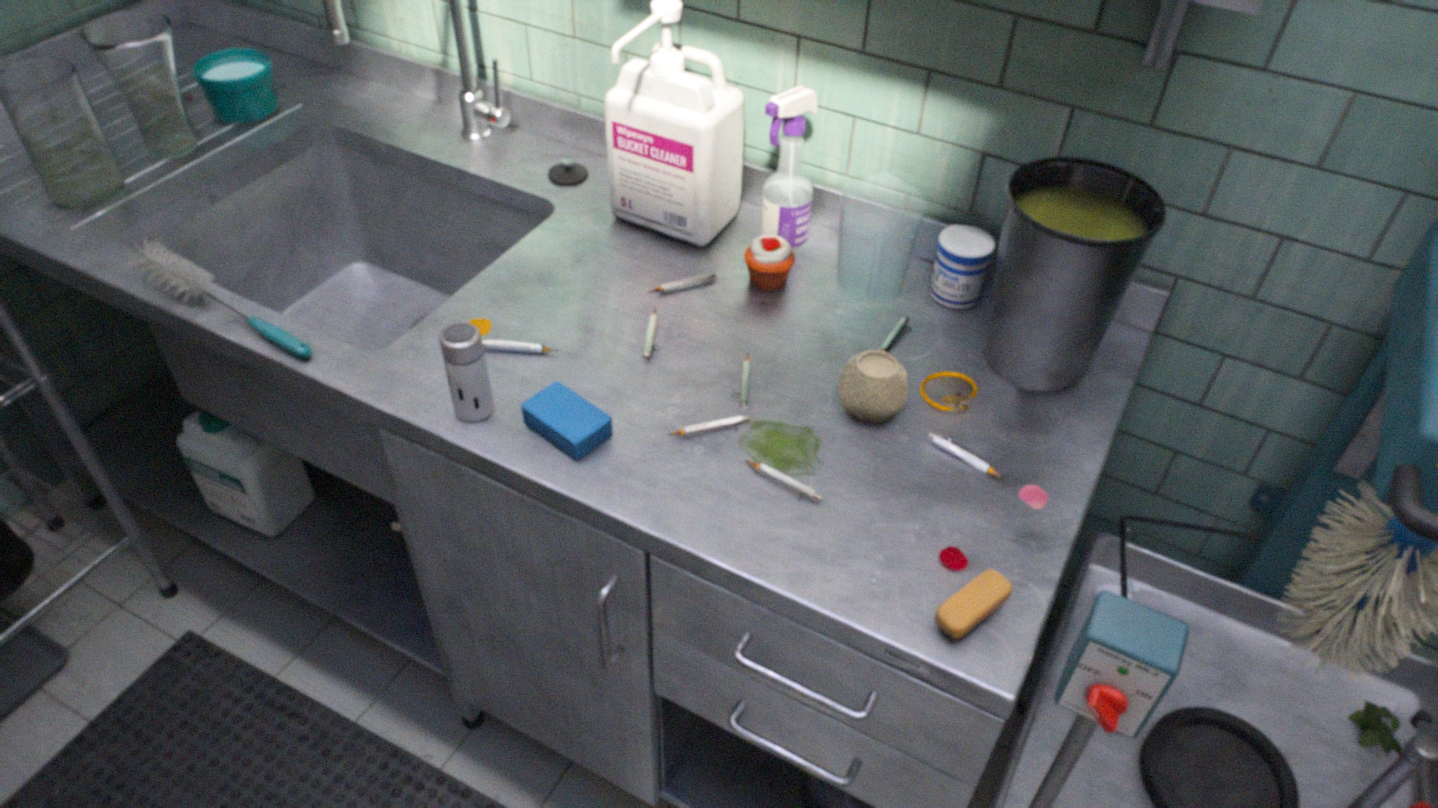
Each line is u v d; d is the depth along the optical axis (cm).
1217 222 131.9
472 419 126.6
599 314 143.4
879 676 110.2
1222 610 160.2
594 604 132.4
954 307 146.8
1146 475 162.3
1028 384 133.9
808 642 112.9
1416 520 84.5
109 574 214.3
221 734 188.4
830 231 160.4
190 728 189.1
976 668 103.6
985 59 133.7
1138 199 125.4
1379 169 118.8
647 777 159.3
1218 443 152.2
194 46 200.5
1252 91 120.3
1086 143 134.0
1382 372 126.0
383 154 178.2
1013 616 108.4
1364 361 133.6
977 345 141.1
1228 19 116.9
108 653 200.6
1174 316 143.0
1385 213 121.4
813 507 118.7
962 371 137.0
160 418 223.8
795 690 112.5
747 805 164.5
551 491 120.2
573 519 121.9
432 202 180.0
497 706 172.4
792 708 123.7
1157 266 139.7
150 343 230.1
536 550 131.1
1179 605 162.2
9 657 198.8
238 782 181.9
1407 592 101.2
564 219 160.5
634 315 143.5
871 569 112.4
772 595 110.7
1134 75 125.8
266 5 196.5
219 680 196.4
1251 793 138.3
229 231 172.4
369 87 190.4
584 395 131.3
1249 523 158.3
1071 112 132.8
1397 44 110.4
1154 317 142.6
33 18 183.5
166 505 205.9
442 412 128.2
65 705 192.5
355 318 189.4
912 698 109.7
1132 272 121.5
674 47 145.9
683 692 135.3
